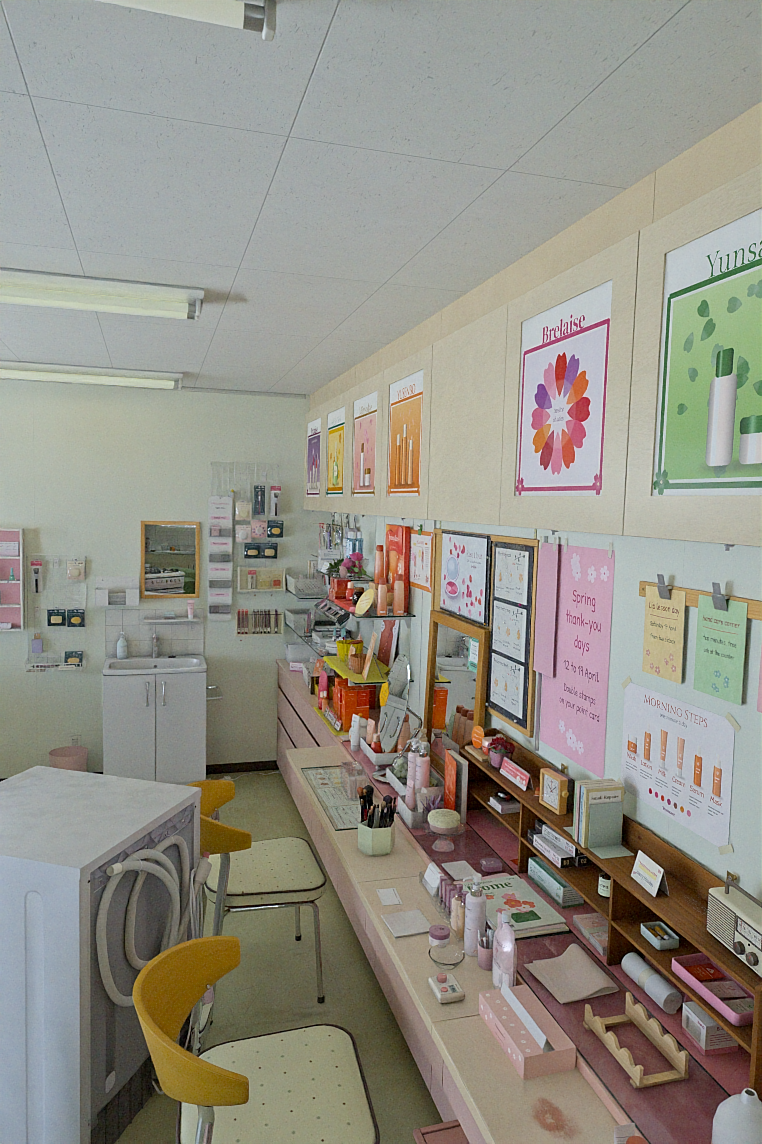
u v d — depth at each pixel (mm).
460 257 2245
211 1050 1990
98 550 4943
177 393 4988
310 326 3179
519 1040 1555
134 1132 2292
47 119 1491
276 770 5363
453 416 2644
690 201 1530
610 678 2107
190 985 1957
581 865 2107
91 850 2110
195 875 2519
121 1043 2233
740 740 1643
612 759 2098
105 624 4988
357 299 2737
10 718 4891
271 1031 2736
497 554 2744
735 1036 1450
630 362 1666
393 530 3844
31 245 2245
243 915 3488
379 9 1132
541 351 2058
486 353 2384
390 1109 2401
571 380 1911
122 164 1681
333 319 3046
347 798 2914
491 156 1594
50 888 2036
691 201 1528
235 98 1392
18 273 2489
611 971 1828
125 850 2201
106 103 1423
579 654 2256
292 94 1373
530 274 2174
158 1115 2356
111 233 2122
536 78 1302
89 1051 2086
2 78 1350
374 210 1902
